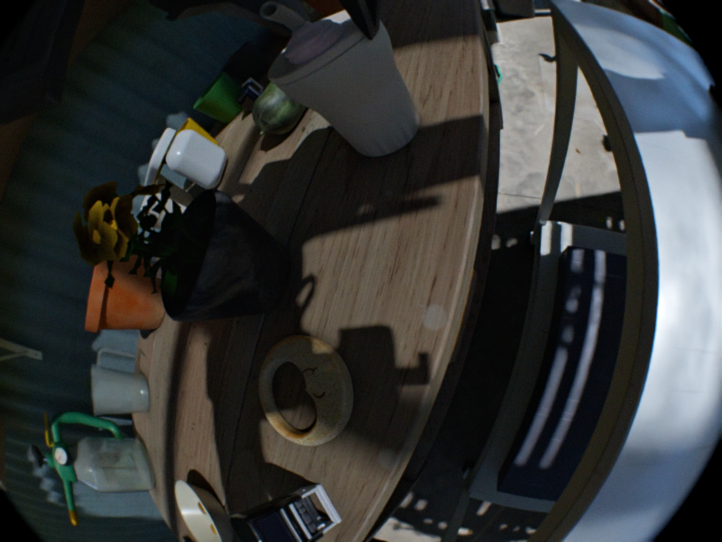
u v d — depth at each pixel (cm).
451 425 72.9
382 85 11.9
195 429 21.7
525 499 35.6
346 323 15.3
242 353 19.9
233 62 35.4
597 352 34.0
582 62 9.9
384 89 12.2
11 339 15.2
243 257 14.3
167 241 12.8
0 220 12.3
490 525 48.2
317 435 12.9
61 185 24.5
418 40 19.4
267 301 17.4
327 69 9.8
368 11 7.1
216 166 30.1
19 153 13.1
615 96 6.7
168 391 27.2
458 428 71.2
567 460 29.2
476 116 14.0
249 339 19.8
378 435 12.2
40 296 22.5
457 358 65.1
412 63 18.7
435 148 15.2
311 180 21.2
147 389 32.9
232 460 17.5
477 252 70.1
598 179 61.6
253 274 15.2
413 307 13.4
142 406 33.9
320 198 19.6
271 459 15.4
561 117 24.1
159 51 30.6
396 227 15.3
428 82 17.0
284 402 16.2
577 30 7.8
